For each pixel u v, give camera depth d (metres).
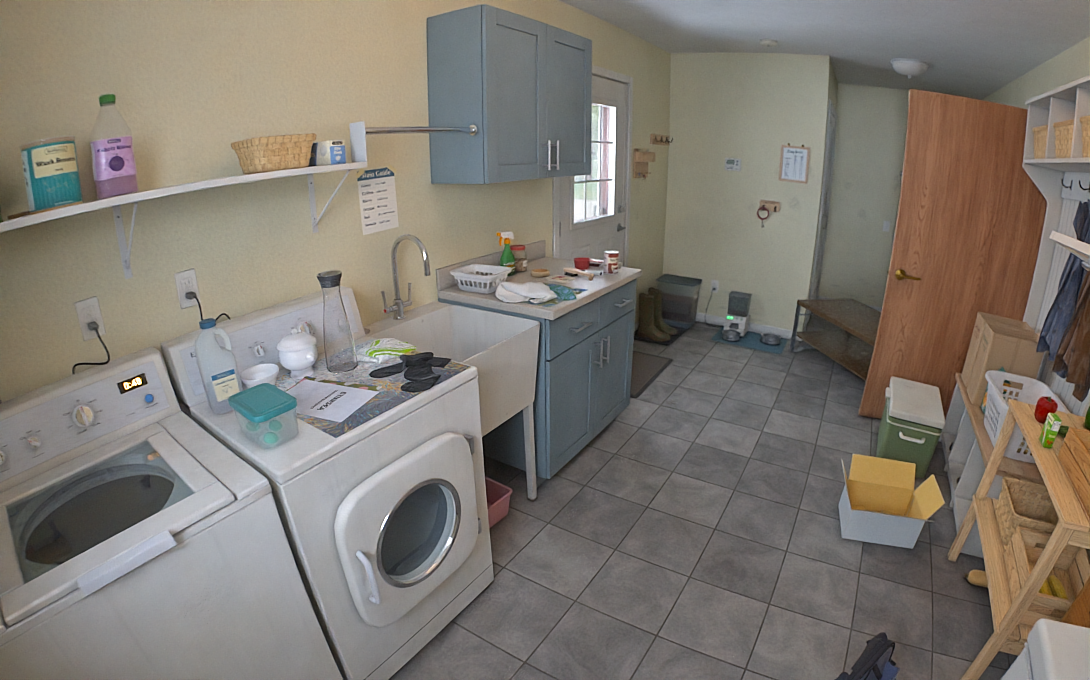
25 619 0.562
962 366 2.648
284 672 1.087
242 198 1.480
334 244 1.839
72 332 1.098
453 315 2.305
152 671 0.779
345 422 1.225
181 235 1.333
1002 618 1.149
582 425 2.577
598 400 2.660
